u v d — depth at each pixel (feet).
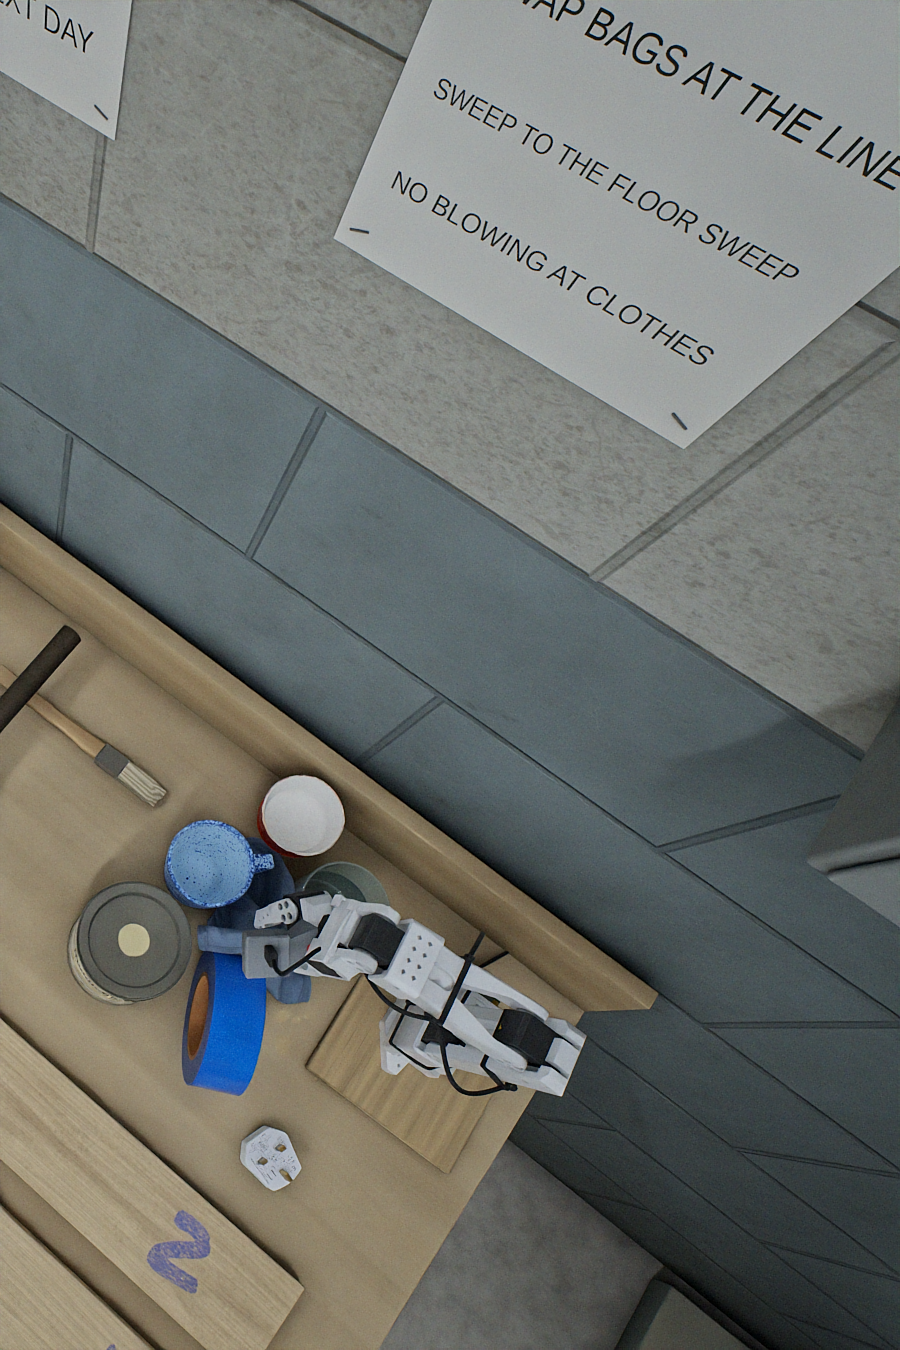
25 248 2.233
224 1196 2.923
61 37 1.706
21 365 2.633
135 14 1.578
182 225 1.855
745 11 1.068
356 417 1.930
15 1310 2.769
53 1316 2.764
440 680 2.422
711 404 1.419
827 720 1.714
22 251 2.249
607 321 1.429
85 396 2.537
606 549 1.755
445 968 2.266
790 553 1.520
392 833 3.055
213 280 1.910
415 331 1.677
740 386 1.372
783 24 1.055
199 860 3.231
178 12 1.524
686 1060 3.082
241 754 3.371
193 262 1.909
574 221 1.353
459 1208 2.908
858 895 1.434
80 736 3.356
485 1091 2.356
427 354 1.697
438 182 1.442
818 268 1.203
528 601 1.994
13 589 3.581
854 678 1.614
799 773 1.851
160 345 2.173
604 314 1.424
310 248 1.694
